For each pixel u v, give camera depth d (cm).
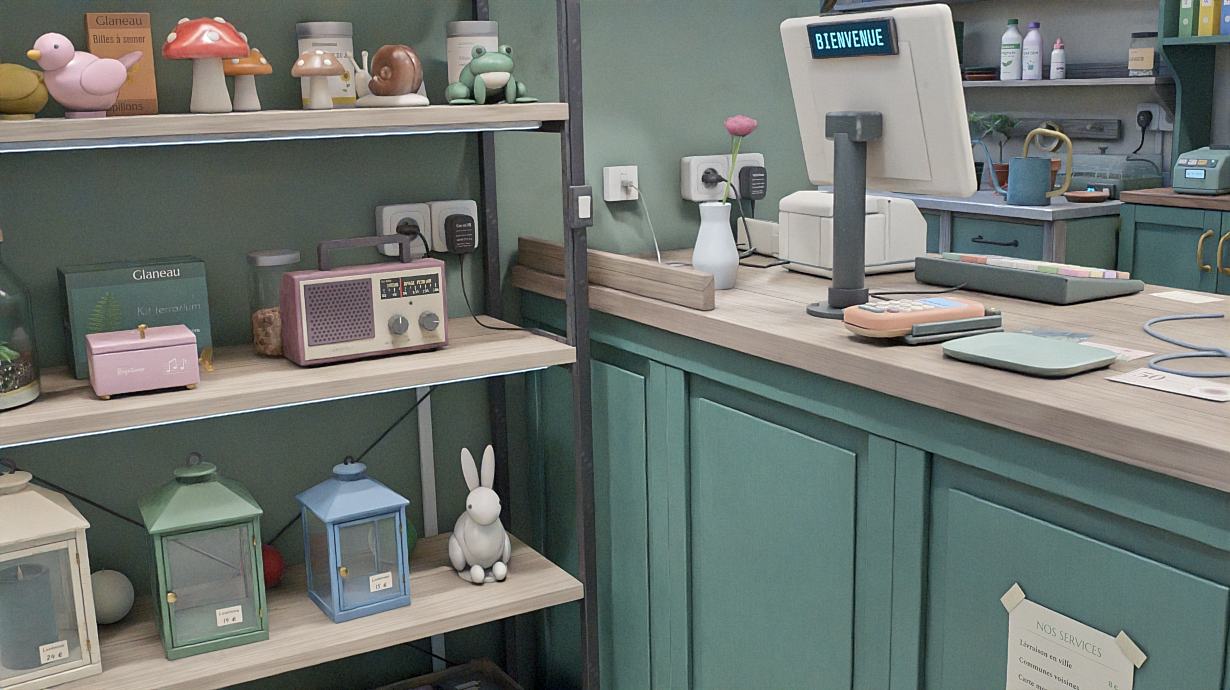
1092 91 401.4
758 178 230.7
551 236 219.5
